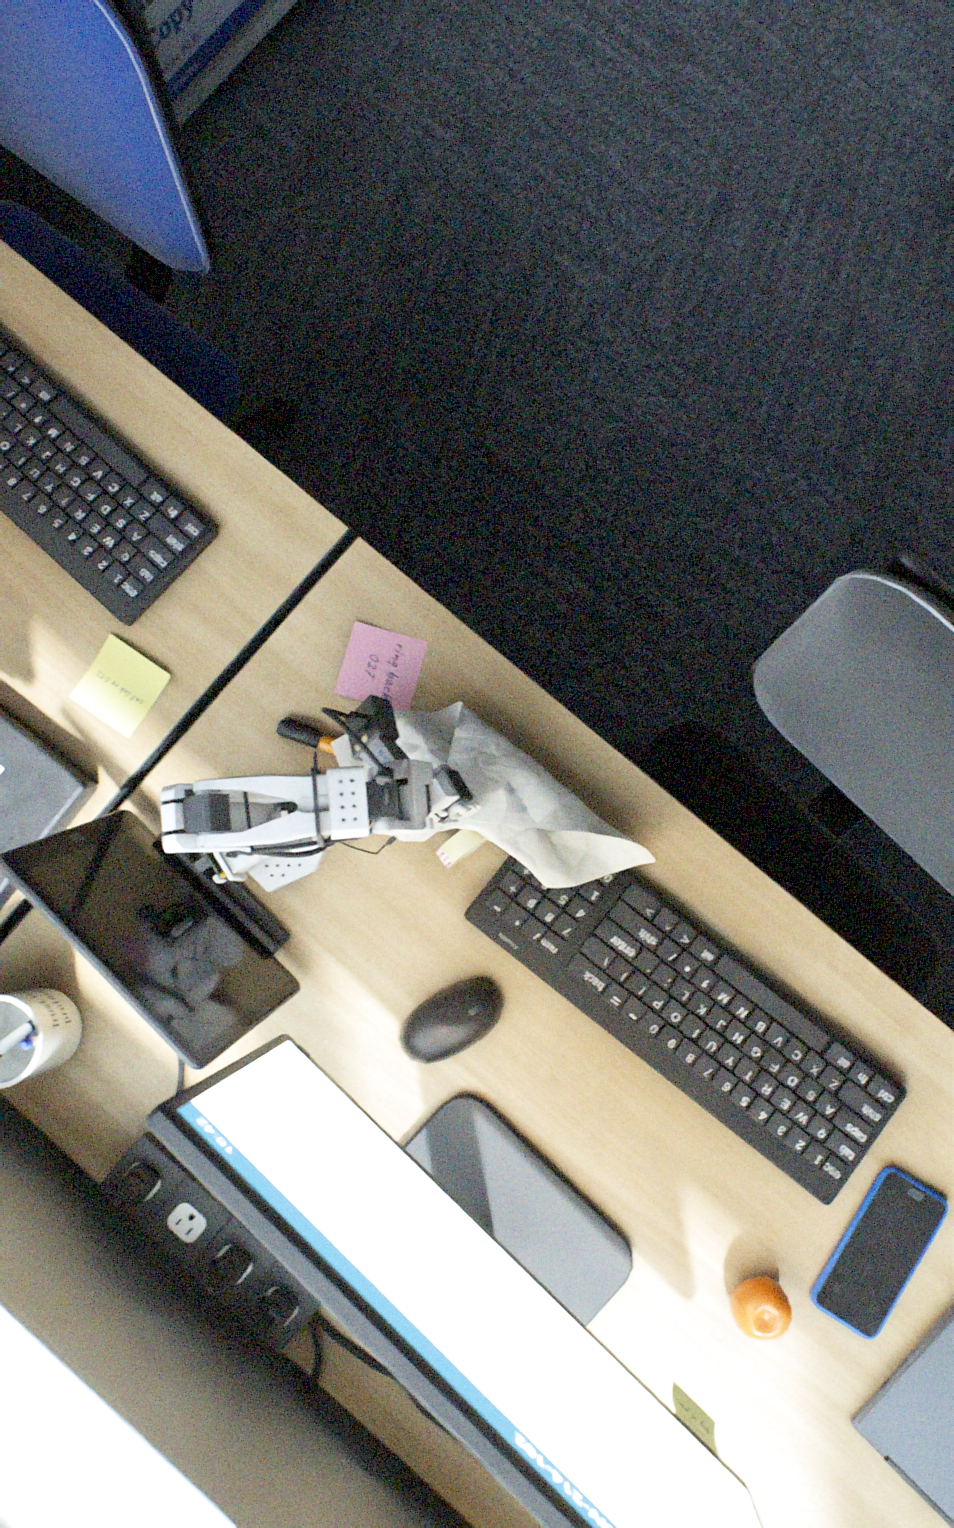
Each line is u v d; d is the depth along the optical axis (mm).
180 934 956
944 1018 1752
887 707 942
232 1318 1054
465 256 1898
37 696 1068
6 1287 848
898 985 1032
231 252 1903
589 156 1915
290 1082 807
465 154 1918
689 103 1924
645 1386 877
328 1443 989
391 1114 1023
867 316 1879
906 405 1861
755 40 1936
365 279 1895
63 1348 799
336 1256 609
